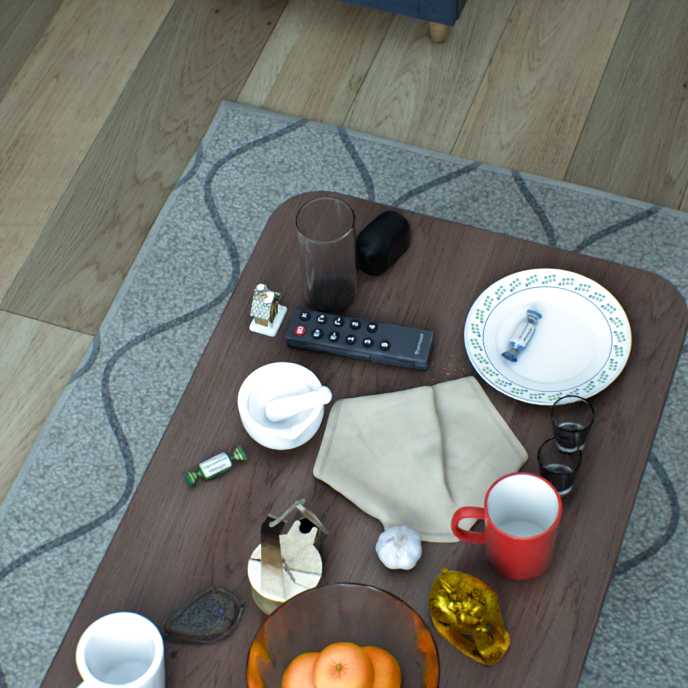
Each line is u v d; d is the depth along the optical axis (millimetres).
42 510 2622
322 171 2974
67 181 2998
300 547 2020
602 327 2214
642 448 2126
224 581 2046
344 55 3140
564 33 3149
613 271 2277
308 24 3187
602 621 2491
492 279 2277
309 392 2098
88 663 1906
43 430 2702
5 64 3159
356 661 1873
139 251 2892
